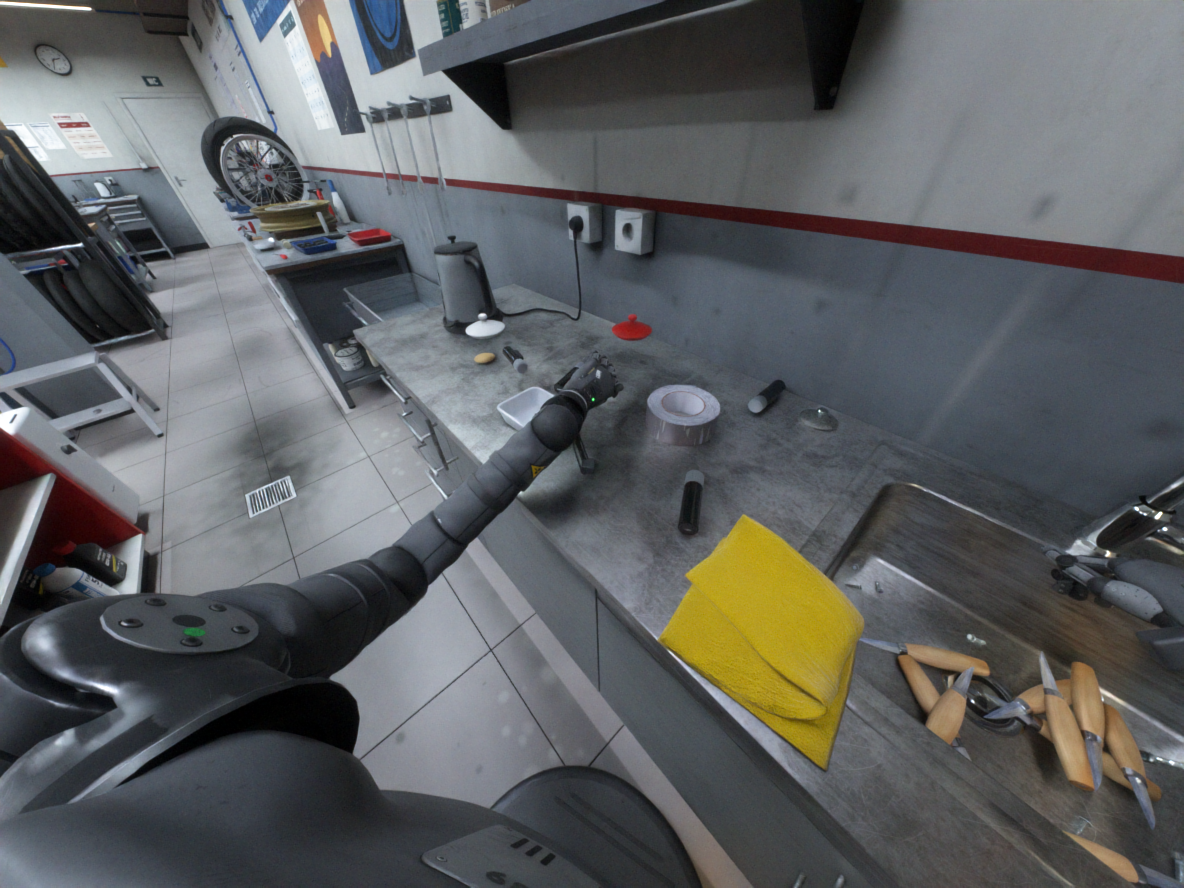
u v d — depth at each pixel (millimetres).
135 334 3297
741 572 451
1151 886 364
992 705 486
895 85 479
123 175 5614
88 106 5141
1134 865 365
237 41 2764
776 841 525
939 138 472
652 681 614
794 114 570
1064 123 399
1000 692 499
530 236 1212
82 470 1479
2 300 1920
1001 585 537
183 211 6186
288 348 3150
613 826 734
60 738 124
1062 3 368
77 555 1251
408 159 1613
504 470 506
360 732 1077
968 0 408
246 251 6239
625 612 447
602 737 1050
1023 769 438
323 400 2488
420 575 483
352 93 1734
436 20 1076
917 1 435
